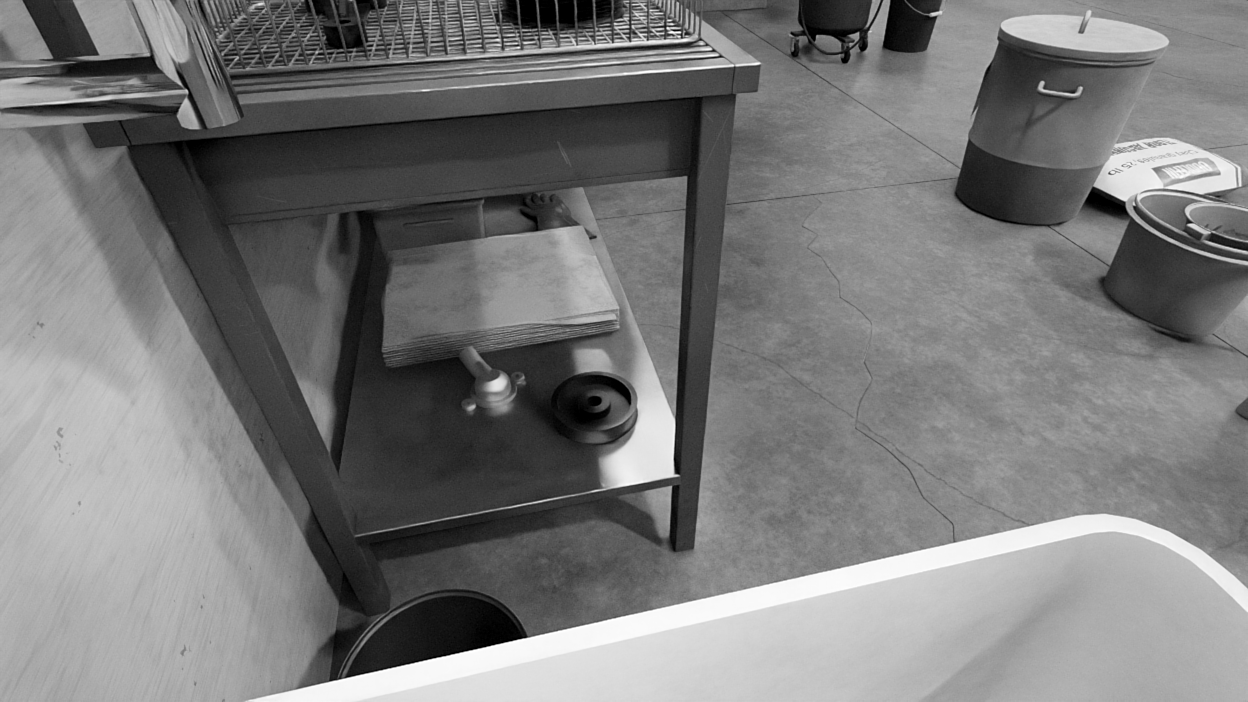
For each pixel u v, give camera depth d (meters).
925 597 0.251
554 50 0.705
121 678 0.561
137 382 0.650
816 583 0.235
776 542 1.244
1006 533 0.251
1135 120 2.973
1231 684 0.234
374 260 1.634
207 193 0.665
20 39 0.556
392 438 1.157
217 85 0.339
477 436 1.160
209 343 0.814
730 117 0.716
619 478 1.082
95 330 0.597
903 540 1.245
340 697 0.205
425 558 1.223
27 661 0.466
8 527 0.467
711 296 0.866
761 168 2.594
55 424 0.529
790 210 2.310
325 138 0.662
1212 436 1.448
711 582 1.179
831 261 2.039
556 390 1.202
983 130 2.168
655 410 1.207
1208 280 1.630
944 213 2.283
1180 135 2.827
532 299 1.394
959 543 0.247
